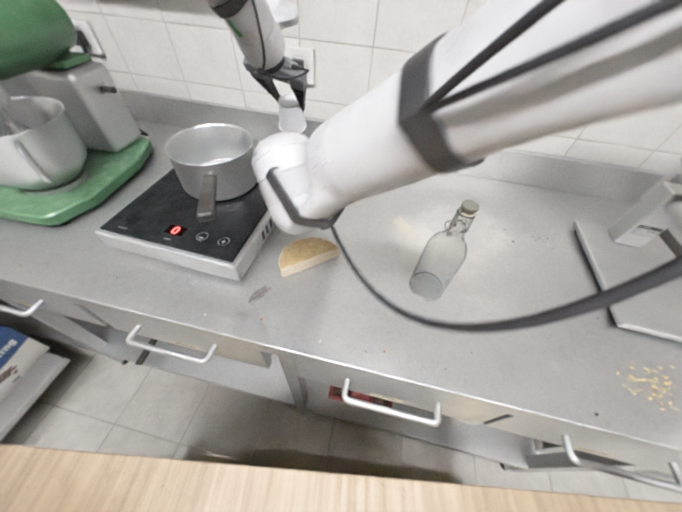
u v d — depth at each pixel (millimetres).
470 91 107
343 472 1056
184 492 340
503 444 978
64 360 1089
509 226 714
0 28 488
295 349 472
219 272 532
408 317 147
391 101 149
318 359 465
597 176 780
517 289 581
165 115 950
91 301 512
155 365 1091
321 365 486
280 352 483
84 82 641
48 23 558
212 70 822
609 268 603
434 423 490
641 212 606
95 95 670
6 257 566
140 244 533
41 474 344
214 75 832
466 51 114
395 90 147
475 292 570
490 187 828
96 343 1094
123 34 802
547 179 818
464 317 530
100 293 523
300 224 255
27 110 636
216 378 1072
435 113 131
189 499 336
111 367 1261
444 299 555
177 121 958
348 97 793
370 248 637
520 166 807
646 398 449
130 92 914
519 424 503
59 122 575
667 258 633
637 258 628
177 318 498
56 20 574
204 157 693
